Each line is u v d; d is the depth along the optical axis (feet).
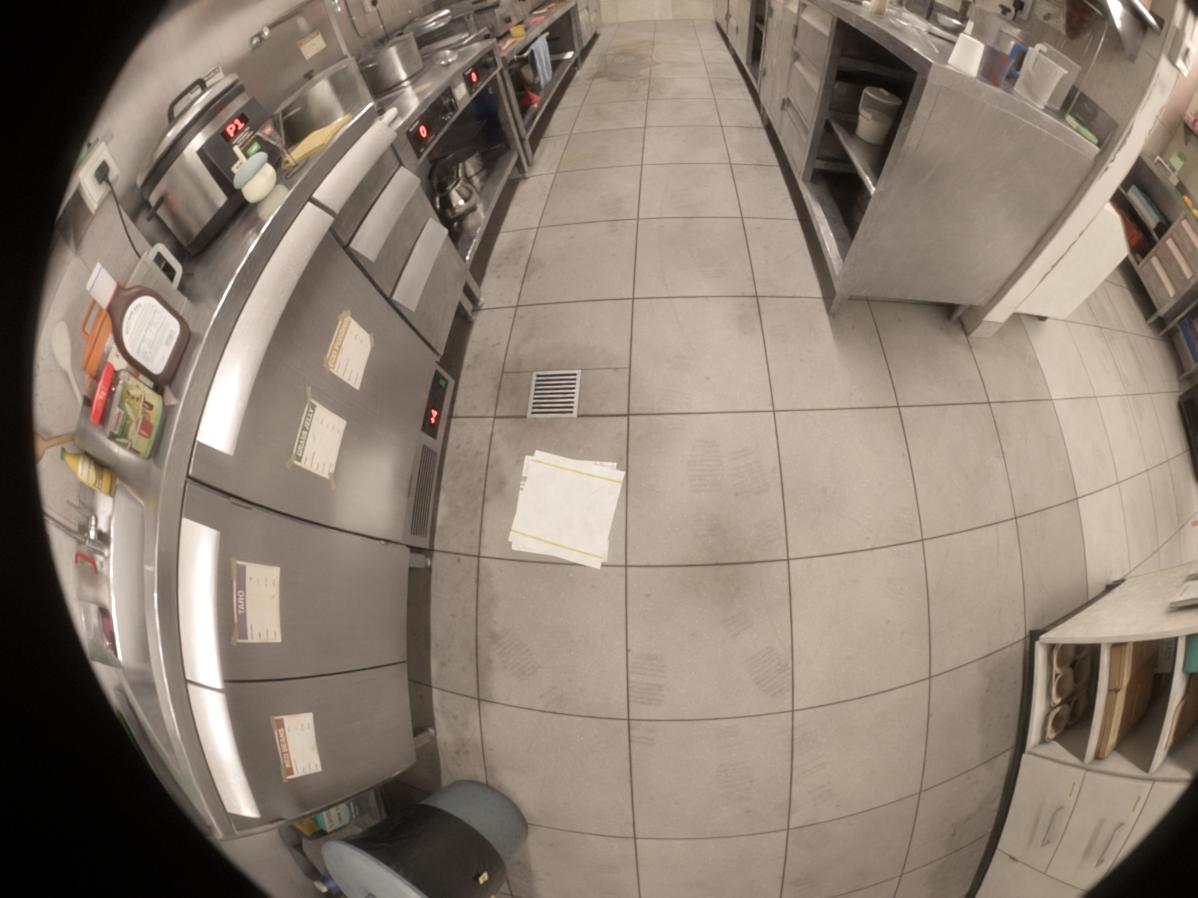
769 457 3.316
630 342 3.831
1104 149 1.326
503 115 4.079
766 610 2.777
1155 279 3.626
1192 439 2.785
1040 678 1.914
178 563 0.552
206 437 0.844
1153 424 3.208
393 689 1.831
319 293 1.650
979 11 1.358
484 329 3.945
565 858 1.683
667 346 3.797
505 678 2.514
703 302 4.019
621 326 3.906
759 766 2.182
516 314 4.015
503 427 3.466
